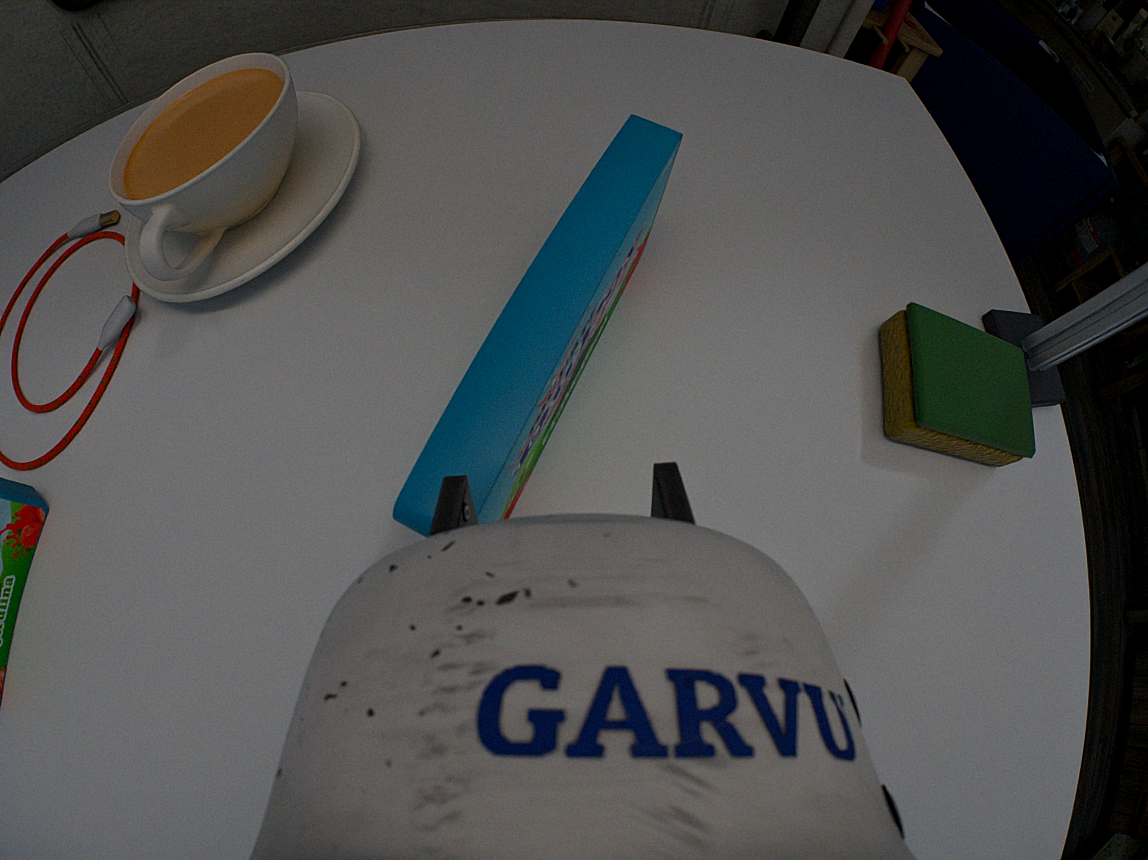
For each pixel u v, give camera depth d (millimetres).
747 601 51
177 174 158
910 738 169
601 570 51
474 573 52
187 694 156
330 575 176
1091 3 757
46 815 116
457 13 411
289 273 208
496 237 218
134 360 192
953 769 164
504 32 265
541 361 121
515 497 174
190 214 161
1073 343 177
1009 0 1063
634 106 249
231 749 152
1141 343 1299
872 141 264
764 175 242
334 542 179
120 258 206
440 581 52
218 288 184
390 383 197
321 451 188
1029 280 1428
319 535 179
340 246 213
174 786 142
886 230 241
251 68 175
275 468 185
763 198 237
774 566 61
